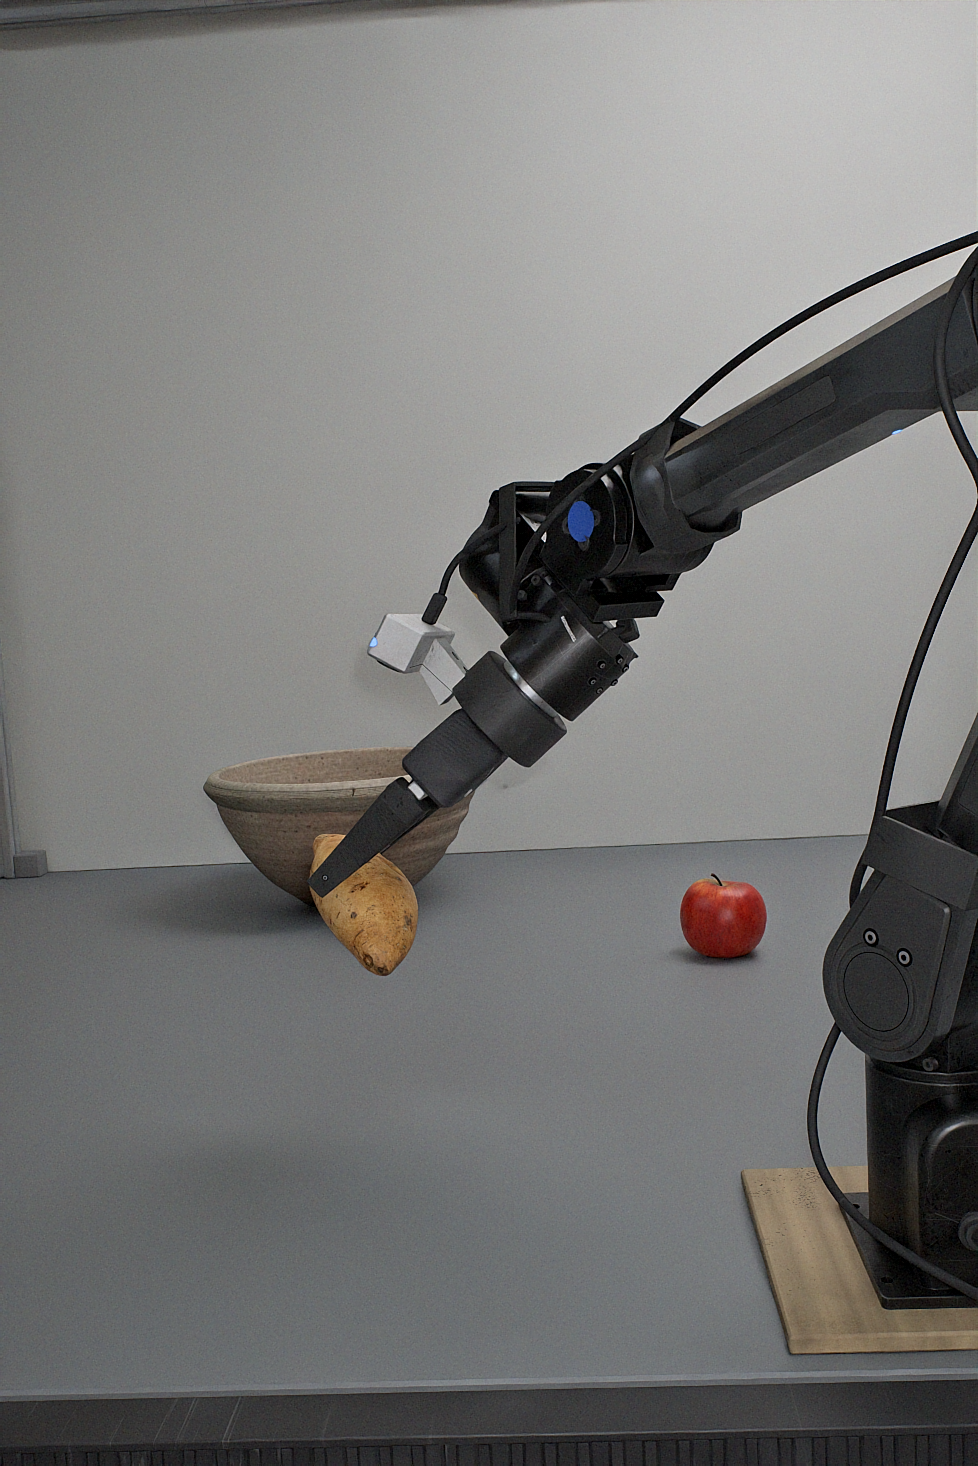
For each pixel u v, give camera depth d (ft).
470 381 5.181
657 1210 2.317
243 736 5.383
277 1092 2.957
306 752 5.378
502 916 4.363
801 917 4.144
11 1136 2.798
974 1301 1.912
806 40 4.979
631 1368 1.865
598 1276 2.113
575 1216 2.313
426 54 5.053
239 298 5.189
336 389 5.210
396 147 5.096
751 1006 3.346
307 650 5.331
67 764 5.433
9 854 5.386
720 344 5.118
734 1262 2.131
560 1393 1.835
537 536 2.401
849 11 4.960
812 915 4.160
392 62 5.062
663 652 5.261
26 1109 2.942
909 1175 1.980
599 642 2.523
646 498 2.307
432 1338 1.967
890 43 4.965
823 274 5.070
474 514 5.237
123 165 5.155
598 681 2.560
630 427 5.170
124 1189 2.518
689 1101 2.778
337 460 5.241
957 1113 1.916
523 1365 1.887
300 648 5.332
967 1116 1.908
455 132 5.079
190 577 5.322
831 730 5.262
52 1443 1.790
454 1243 2.243
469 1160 2.558
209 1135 2.745
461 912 4.445
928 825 2.022
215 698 5.372
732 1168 2.461
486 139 5.076
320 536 5.277
